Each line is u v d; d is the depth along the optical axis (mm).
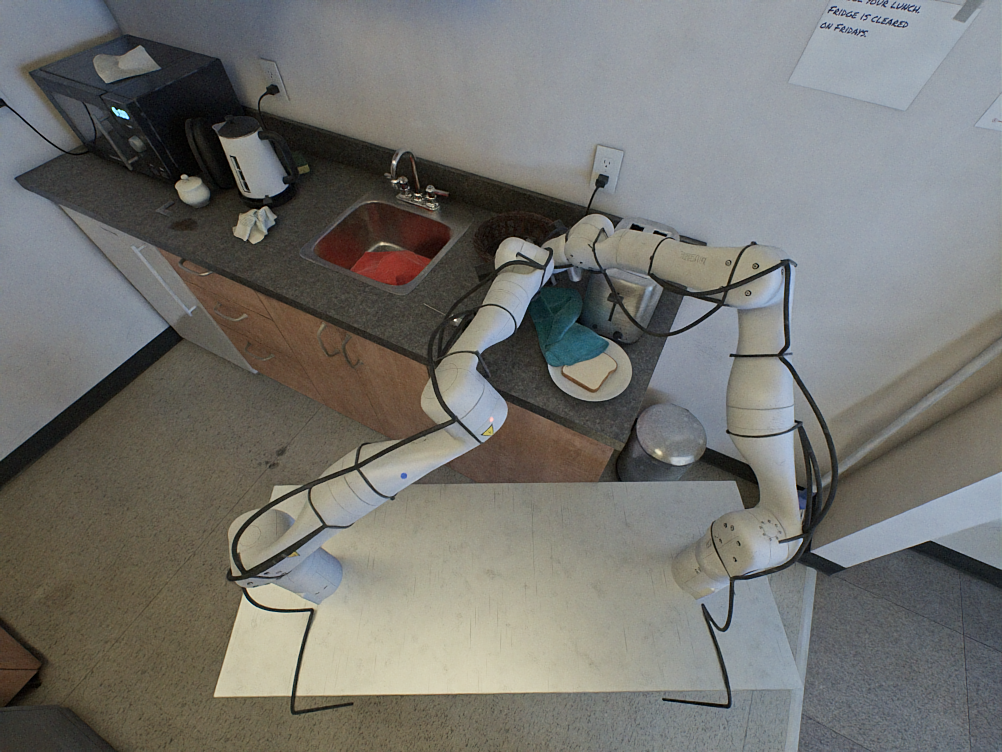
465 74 1144
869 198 936
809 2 766
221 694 836
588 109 1066
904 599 1605
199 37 1472
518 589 938
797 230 1049
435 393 562
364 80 1298
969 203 866
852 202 955
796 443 1578
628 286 964
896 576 1648
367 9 1137
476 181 1354
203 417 2033
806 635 1538
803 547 670
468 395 567
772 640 885
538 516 1026
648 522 1018
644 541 994
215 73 1437
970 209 872
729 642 884
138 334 2098
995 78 732
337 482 625
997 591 1620
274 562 622
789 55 828
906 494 1252
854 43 776
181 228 1366
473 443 606
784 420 648
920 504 1185
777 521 691
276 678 850
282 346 1632
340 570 945
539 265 733
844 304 1128
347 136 1485
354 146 1482
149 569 1662
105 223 1433
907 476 1278
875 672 1479
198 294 1639
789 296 611
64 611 1582
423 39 1127
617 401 1011
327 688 841
